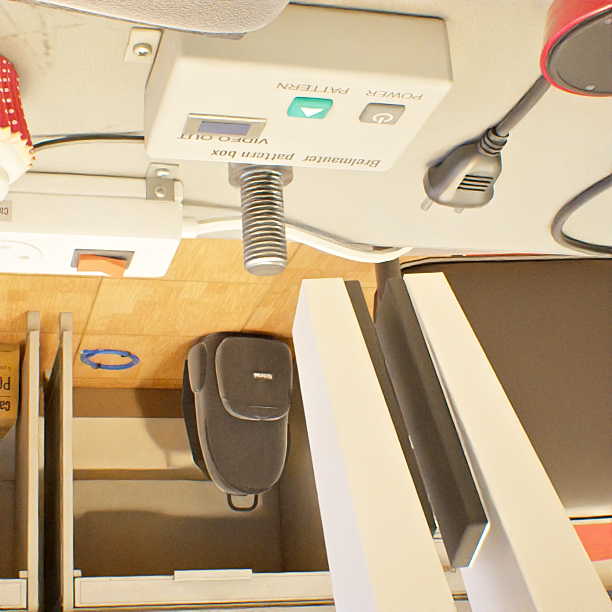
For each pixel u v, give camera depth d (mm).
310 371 130
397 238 711
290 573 2913
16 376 3196
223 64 460
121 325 3146
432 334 130
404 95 487
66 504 2833
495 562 115
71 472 2861
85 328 3150
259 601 2879
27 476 2867
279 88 476
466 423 121
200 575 2835
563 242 717
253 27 423
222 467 3127
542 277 1087
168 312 3075
